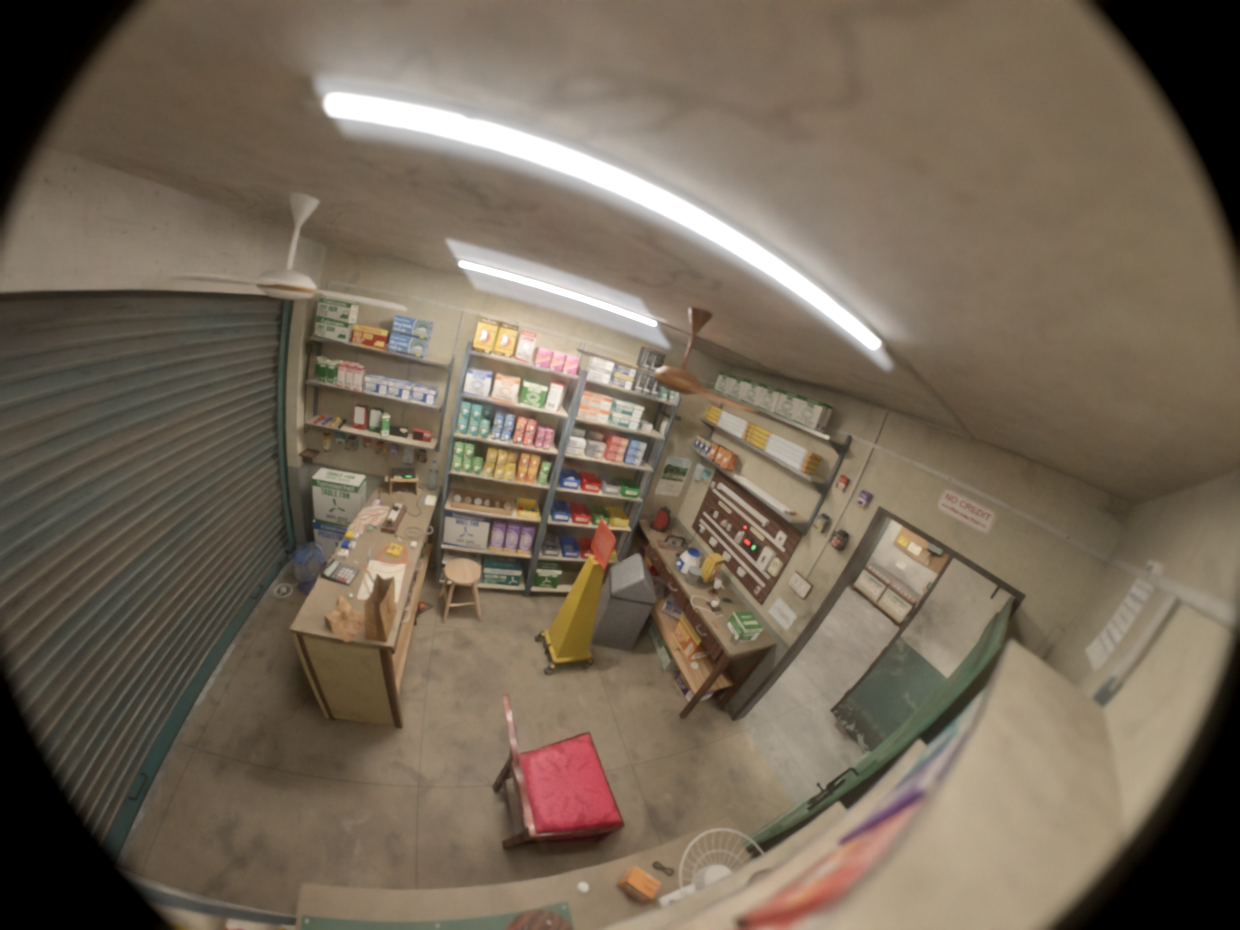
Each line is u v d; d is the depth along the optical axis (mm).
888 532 4529
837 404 1948
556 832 911
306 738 1045
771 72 159
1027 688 235
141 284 463
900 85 116
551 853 1003
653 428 2964
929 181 184
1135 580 261
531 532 2668
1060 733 146
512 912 430
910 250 297
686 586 2398
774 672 1906
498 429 2297
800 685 2530
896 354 681
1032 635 694
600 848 1077
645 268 874
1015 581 830
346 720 1261
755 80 173
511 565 2814
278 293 679
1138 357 135
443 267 1845
